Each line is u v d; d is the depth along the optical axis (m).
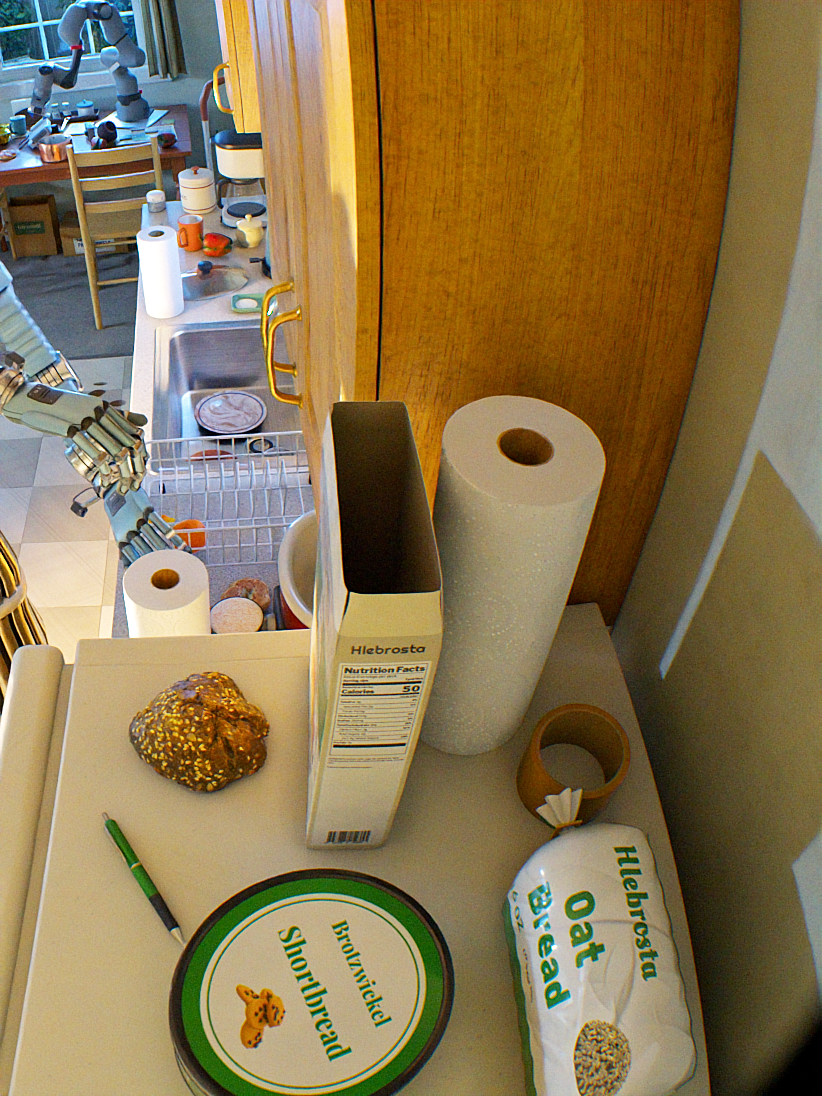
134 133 4.186
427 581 0.520
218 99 2.080
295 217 0.982
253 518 1.694
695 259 0.532
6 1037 0.557
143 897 0.623
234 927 0.516
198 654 0.809
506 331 0.606
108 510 1.452
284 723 0.727
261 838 0.643
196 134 4.707
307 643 0.791
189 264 2.633
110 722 0.768
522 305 0.591
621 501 0.679
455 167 0.540
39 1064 0.523
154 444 1.967
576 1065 0.347
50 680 0.824
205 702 0.716
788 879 0.377
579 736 0.617
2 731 0.786
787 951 0.350
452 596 0.577
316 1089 0.409
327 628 0.528
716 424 0.557
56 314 4.432
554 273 0.570
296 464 1.765
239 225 2.635
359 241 0.589
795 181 0.397
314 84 0.690
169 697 0.735
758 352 0.481
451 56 0.494
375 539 0.665
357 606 0.459
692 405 0.599
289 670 0.771
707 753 0.543
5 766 0.752
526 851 0.565
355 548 0.675
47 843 0.694
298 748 0.703
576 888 0.435
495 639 0.566
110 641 0.843
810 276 0.398
